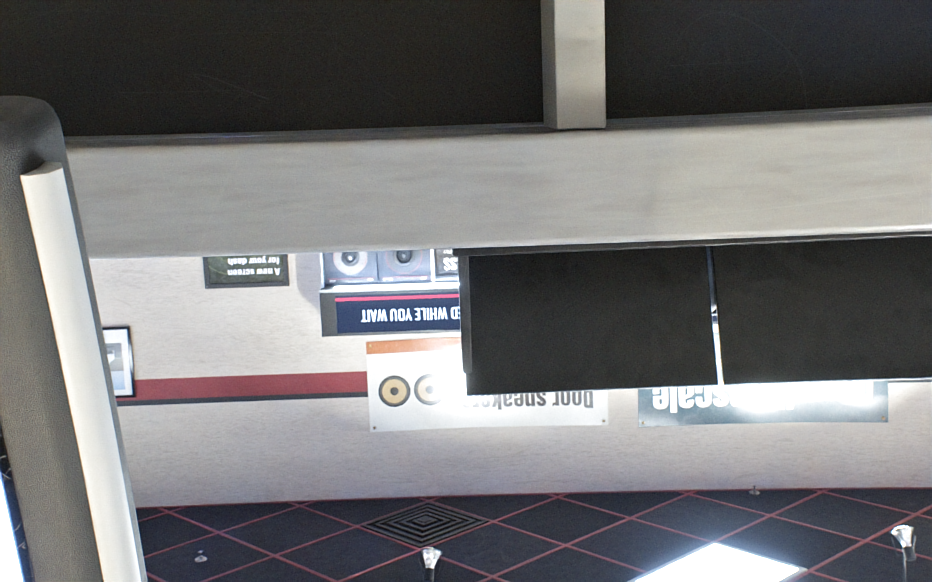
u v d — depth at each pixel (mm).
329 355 7682
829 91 593
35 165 214
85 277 235
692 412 7668
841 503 7445
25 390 225
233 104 601
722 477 7736
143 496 7853
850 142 398
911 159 398
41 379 225
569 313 451
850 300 454
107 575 244
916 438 7663
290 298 7632
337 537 7131
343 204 405
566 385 445
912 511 7285
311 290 7620
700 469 7732
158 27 592
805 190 400
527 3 585
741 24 586
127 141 549
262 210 406
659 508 7427
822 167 399
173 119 604
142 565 265
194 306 7655
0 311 219
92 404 229
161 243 409
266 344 7681
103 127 606
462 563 6637
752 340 450
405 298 7185
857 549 6693
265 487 7825
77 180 406
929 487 7703
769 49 589
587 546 6825
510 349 448
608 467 7746
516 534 7054
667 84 594
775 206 401
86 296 223
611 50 590
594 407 7682
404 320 7206
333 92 598
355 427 7749
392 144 402
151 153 404
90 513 239
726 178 400
